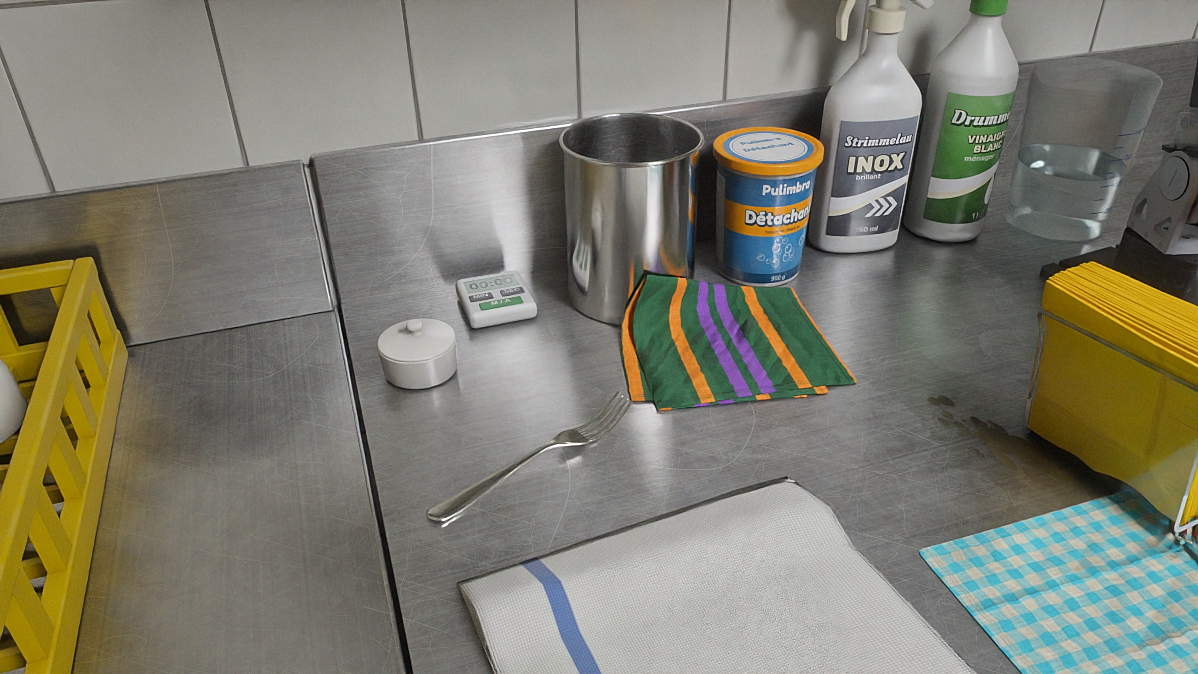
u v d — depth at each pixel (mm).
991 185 929
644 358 772
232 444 691
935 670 506
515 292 840
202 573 582
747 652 517
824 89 921
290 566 585
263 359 789
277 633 541
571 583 545
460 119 823
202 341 815
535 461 669
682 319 818
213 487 650
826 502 627
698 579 560
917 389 737
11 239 730
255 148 777
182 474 663
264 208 784
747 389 734
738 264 875
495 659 512
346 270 850
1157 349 547
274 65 747
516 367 773
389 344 742
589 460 669
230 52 731
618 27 827
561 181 875
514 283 857
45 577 581
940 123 895
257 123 767
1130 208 1019
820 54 911
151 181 745
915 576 570
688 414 714
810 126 936
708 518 601
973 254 932
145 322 802
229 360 789
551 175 869
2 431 668
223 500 639
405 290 881
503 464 667
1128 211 1013
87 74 706
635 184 748
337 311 855
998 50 855
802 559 578
